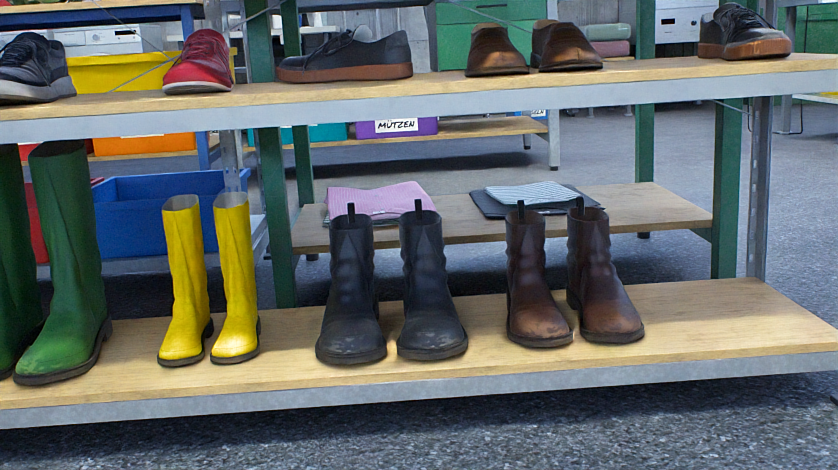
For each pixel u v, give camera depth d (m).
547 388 1.341
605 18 6.450
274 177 1.811
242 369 1.377
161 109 1.210
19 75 1.264
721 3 1.784
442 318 1.401
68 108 1.204
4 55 1.325
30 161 1.428
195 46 1.338
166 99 1.209
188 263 1.475
